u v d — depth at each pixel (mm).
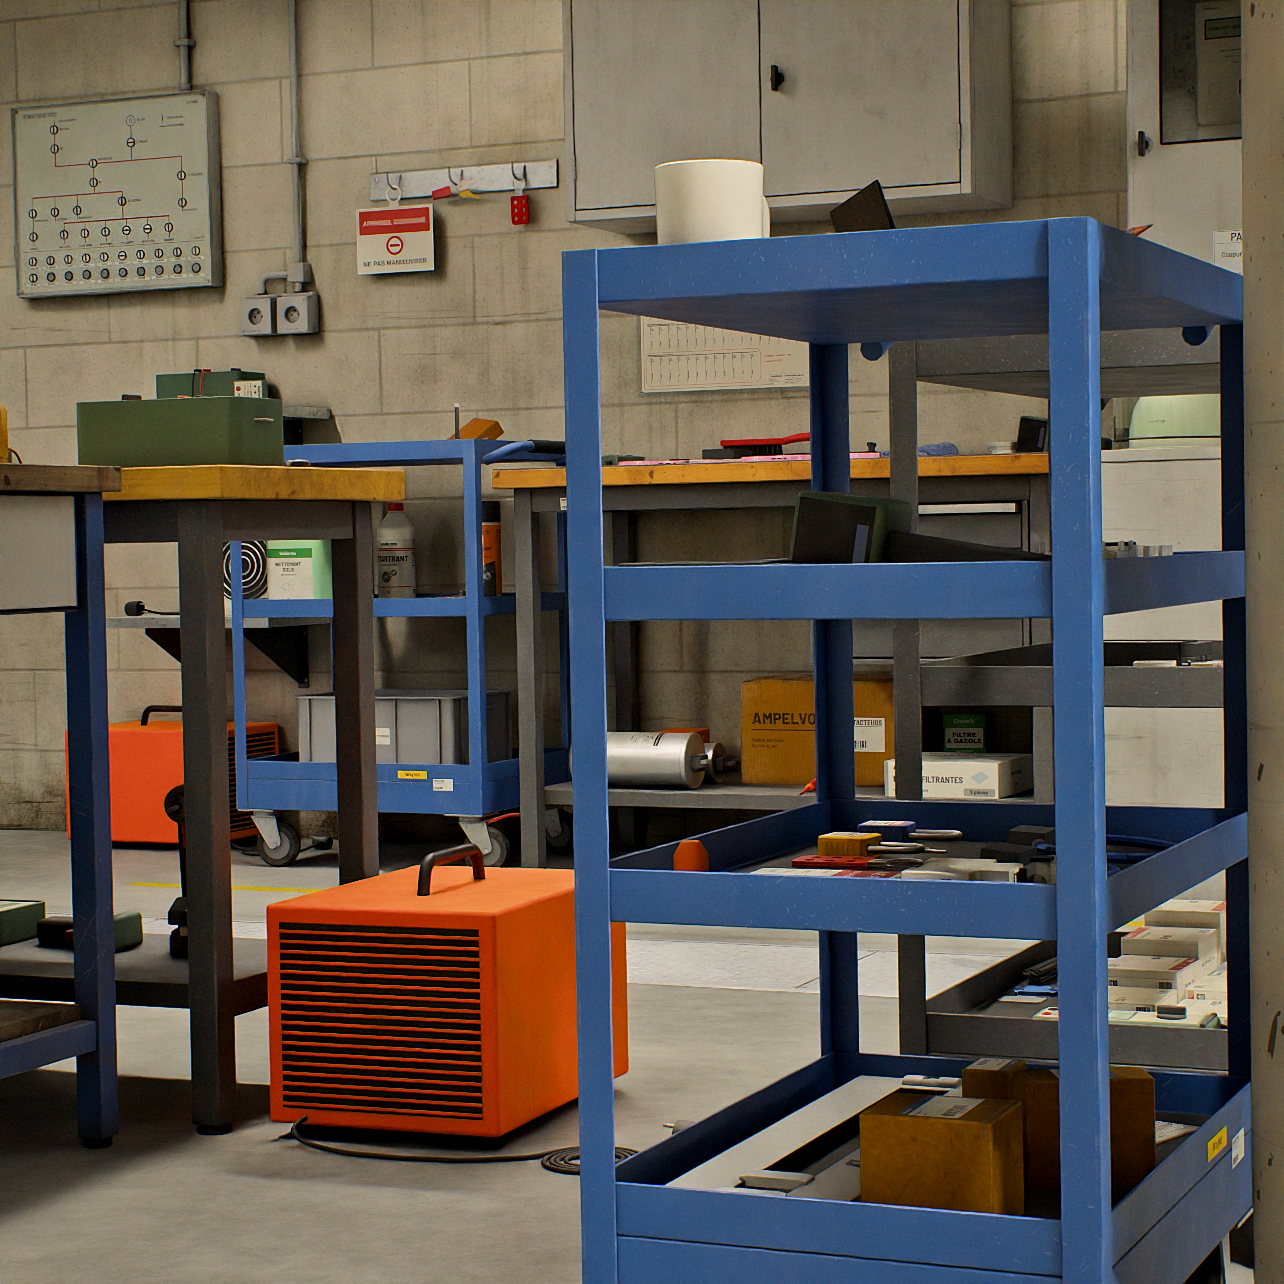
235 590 5989
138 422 3436
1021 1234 1901
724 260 1958
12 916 3680
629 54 5836
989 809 2449
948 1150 1989
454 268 6365
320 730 6015
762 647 6099
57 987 3396
